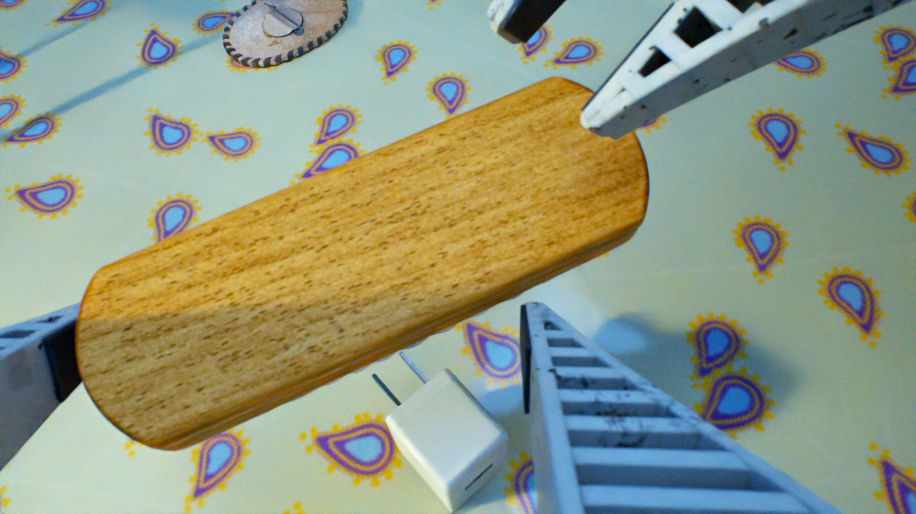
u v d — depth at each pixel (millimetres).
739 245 287
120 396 129
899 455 238
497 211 141
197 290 136
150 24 392
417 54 363
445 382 221
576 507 74
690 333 268
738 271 281
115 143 344
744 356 261
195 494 248
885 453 239
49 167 339
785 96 329
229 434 259
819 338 263
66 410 269
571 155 145
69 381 136
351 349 132
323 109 347
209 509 245
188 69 370
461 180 143
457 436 211
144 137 345
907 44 342
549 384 105
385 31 375
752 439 244
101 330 133
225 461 254
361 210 141
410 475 246
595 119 119
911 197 294
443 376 222
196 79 365
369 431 256
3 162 343
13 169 340
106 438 262
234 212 142
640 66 113
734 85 335
